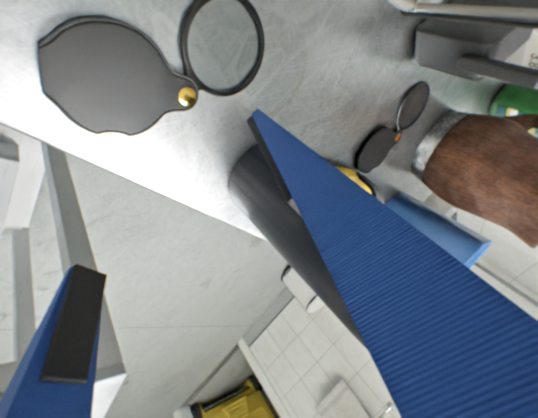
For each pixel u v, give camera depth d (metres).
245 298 2.247
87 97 0.138
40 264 1.103
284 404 2.256
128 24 0.132
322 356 2.224
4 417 0.054
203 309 1.981
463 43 0.228
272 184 0.198
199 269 1.694
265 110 0.214
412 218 0.423
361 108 0.280
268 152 0.055
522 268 1.483
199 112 0.184
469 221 1.448
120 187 1.109
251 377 3.423
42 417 0.058
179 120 0.180
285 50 0.194
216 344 2.428
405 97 0.308
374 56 0.248
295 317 2.445
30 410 0.057
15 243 0.799
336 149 0.295
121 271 1.357
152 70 0.148
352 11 0.207
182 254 1.533
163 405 2.526
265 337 2.532
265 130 0.057
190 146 0.195
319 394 2.146
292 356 2.348
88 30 0.125
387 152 0.347
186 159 0.199
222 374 2.923
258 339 2.561
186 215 1.389
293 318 2.452
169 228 1.374
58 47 0.122
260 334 2.564
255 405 3.143
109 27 0.128
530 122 0.372
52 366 0.063
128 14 0.135
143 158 0.181
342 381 2.020
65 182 0.569
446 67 0.253
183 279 1.662
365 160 0.328
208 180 0.221
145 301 1.581
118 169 0.175
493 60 0.217
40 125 0.140
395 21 0.238
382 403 1.922
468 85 0.386
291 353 2.361
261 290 2.327
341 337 2.196
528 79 0.203
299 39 0.196
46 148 0.651
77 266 0.083
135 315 1.601
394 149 0.370
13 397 0.057
